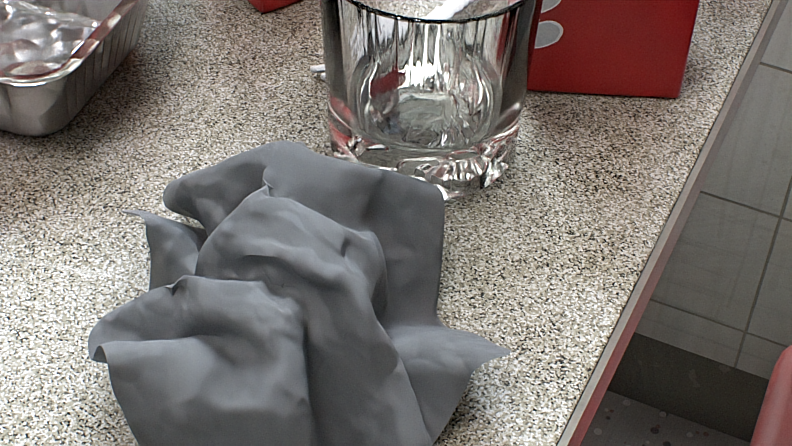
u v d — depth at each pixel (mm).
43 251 506
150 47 605
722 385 1341
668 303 1306
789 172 1148
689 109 581
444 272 504
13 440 440
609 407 1406
